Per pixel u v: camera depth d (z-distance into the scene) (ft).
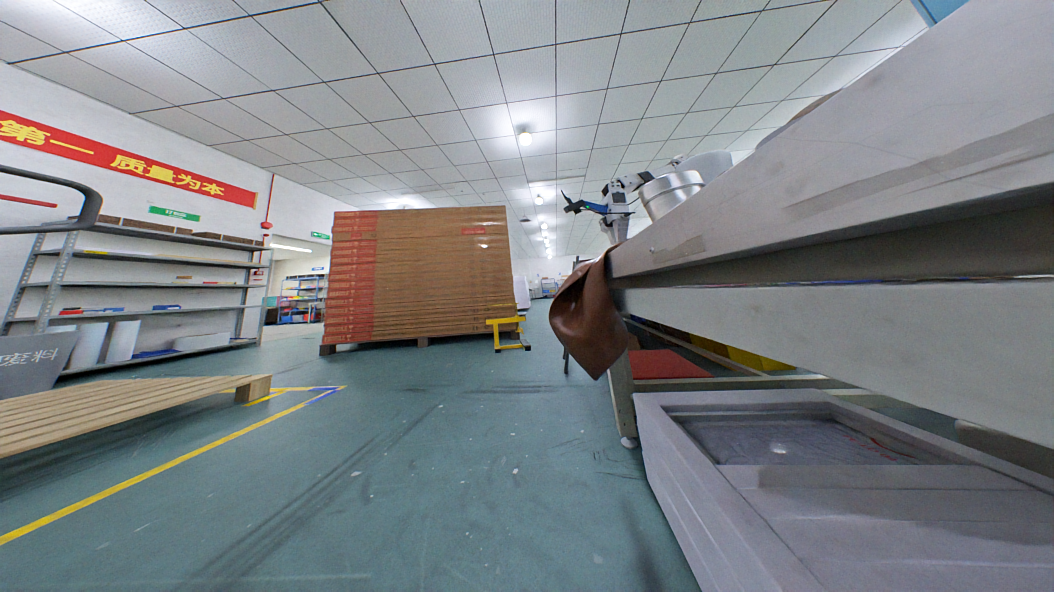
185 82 7.678
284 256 24.270
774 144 0.287
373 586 1.342
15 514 2.023
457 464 2.273
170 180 9.481
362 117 9.608
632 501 1.763
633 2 6.310
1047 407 0.169
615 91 9.156
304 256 24.907
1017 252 0.230
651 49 7.607
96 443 3.105
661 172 1.504
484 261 8.715
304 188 14.825
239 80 7.739
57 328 6.527
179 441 3.019
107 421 2.926
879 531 0.857
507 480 2.039
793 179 0.271
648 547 1.448
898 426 1.407
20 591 1.434
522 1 6.128
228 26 6.249
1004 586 0.692
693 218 0.465
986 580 0.707
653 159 14.344
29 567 1.573
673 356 3.765
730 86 9.278
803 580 0.729
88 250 6.969
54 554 1.650
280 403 4.015
